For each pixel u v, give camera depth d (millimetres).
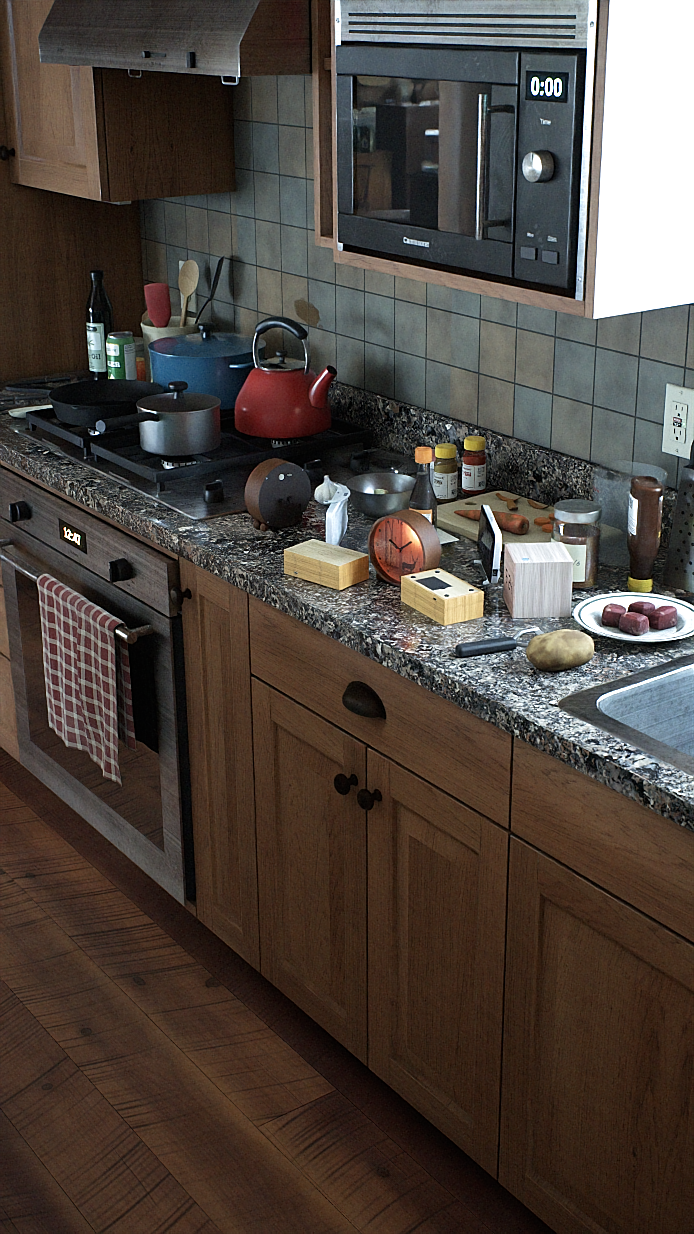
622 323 2604
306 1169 2555
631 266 2117
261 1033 2889
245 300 3555
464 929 2294
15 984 3039
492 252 2217
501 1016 2258
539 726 2000
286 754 2611
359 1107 2696
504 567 2392
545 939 2143
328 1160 2575
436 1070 2441
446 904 2313
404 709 2287
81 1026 2913
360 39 2374
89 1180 2536
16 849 3517
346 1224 2441
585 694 2073
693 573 2419
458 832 2244
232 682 2709
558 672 2148
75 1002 2983
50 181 3483
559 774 2025
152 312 3523
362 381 3251
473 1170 2550
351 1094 2728
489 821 2178
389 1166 2560
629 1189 2102
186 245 3717
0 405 3568
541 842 2089
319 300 3314
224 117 3416
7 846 3530
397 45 2337
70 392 3341
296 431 3098
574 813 2018
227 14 2603
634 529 2380
